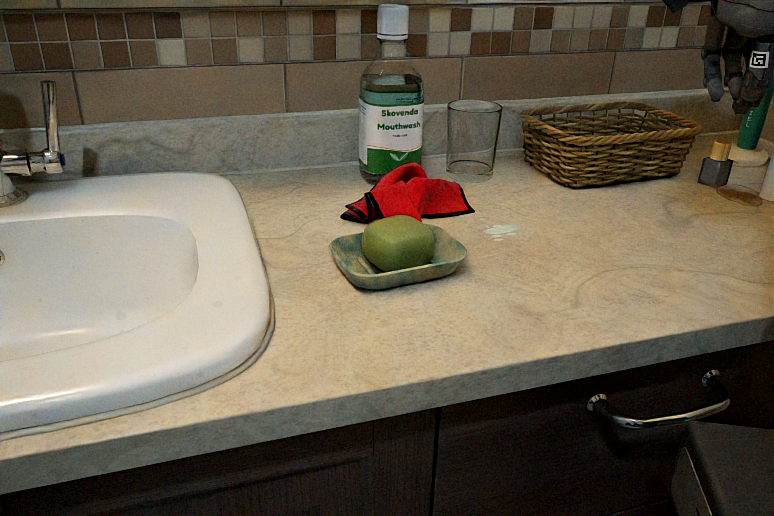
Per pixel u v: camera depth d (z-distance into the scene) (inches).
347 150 35.17
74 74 30.14
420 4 33.65
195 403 17.64
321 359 19.55
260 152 33.73
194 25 30.73
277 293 22.99
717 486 18.09
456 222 28.88
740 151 36.71
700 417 22.44
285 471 20.06
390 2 33.07
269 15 31.55
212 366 18.13
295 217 28.97
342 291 23.21
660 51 39.31
